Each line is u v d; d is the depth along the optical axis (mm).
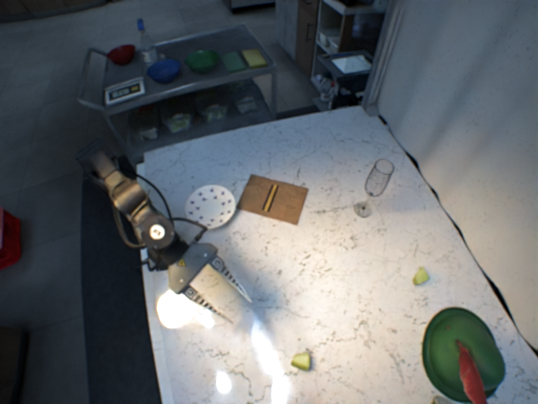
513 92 543
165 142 1434
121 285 1537
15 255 1585
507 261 659
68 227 1741
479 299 703
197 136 1452
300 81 2579
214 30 1459
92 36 3376
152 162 980
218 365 634
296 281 751
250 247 805
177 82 1183
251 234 827
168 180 936
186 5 3814
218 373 623
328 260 783
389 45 873
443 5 640
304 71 2483
